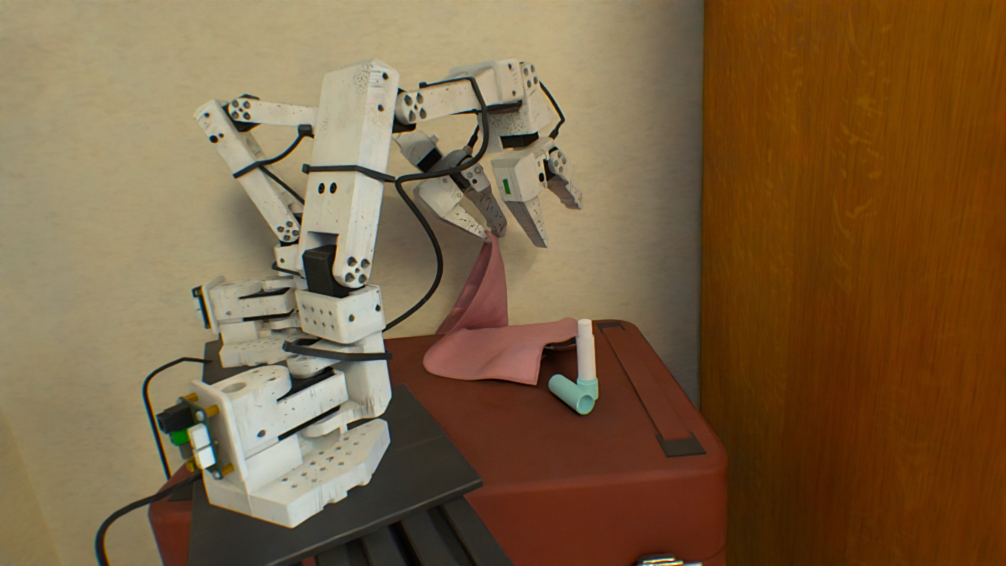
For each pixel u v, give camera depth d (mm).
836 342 461
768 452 607
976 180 312
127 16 684
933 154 341
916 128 353
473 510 306
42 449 843
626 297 797
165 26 688
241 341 554
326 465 326
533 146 488
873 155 395
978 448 327
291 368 331
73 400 822
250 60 701
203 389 293
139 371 812
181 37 692
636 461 402
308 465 327
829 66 437
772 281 563
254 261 771
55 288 775
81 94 707
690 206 763
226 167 736
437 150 562
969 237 320
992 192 302
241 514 311
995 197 301
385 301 791
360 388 355
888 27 369
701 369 802
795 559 567
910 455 385
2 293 776
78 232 755
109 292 779
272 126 723
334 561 278
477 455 428
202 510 318
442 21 693
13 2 677
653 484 387
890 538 414
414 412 410
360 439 351
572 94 720
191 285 778
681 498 391
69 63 697
